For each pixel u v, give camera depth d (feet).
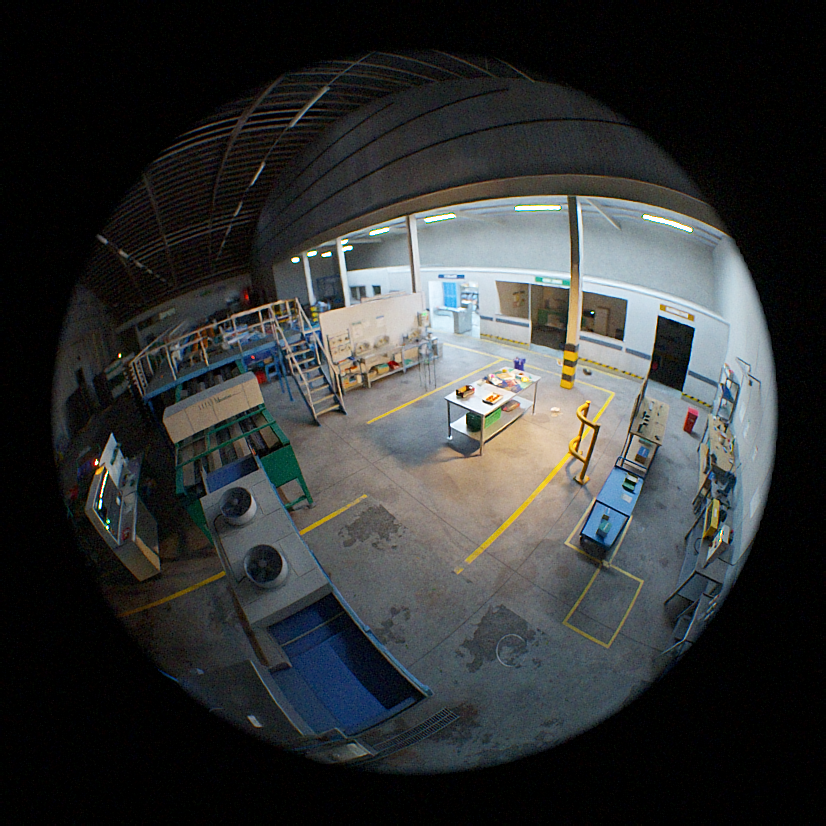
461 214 32.919
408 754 3.517
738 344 9.737
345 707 3.983
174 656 5.015
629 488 9.263
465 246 47.255
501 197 19.837
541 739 3.144
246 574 5.552
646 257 24.951
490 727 4.350
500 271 30.420
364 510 13.637
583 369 25.530
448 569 10.442
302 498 13.449
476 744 3.713
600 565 9.157
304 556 6.637
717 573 4.191
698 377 16.980
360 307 24.694
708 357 15.418
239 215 64.549
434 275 38.471
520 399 20.009
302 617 6.275
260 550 6.327
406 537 12.058
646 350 20.968
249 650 6.891
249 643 7.183
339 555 11.344
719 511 5.994
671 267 22.499
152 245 48.207
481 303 34.562
